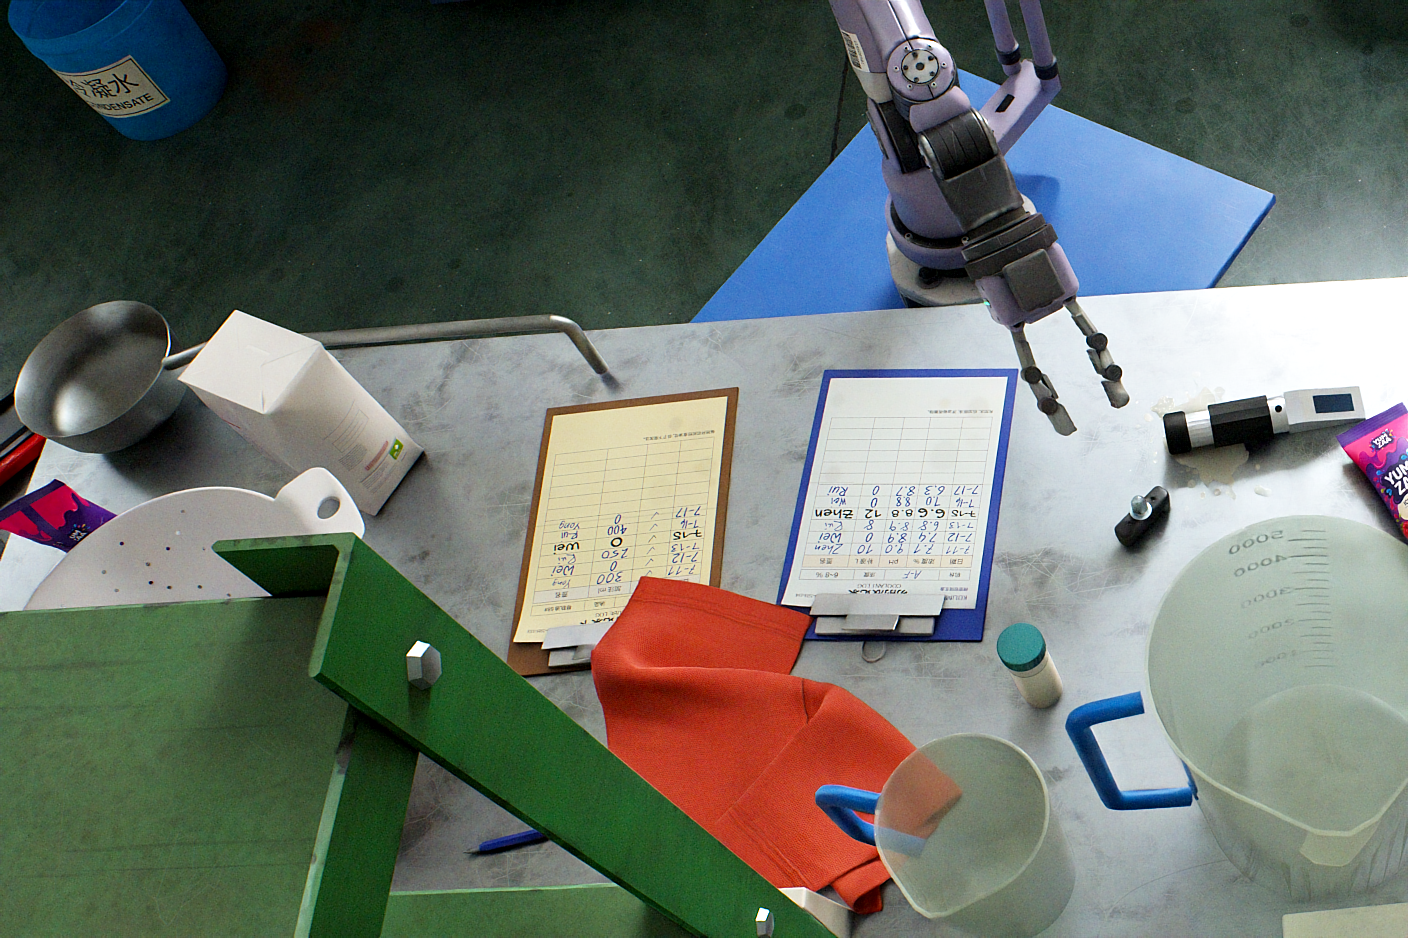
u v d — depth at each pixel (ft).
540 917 1.848
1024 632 3.573
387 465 4.012
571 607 3.905
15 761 1.115
